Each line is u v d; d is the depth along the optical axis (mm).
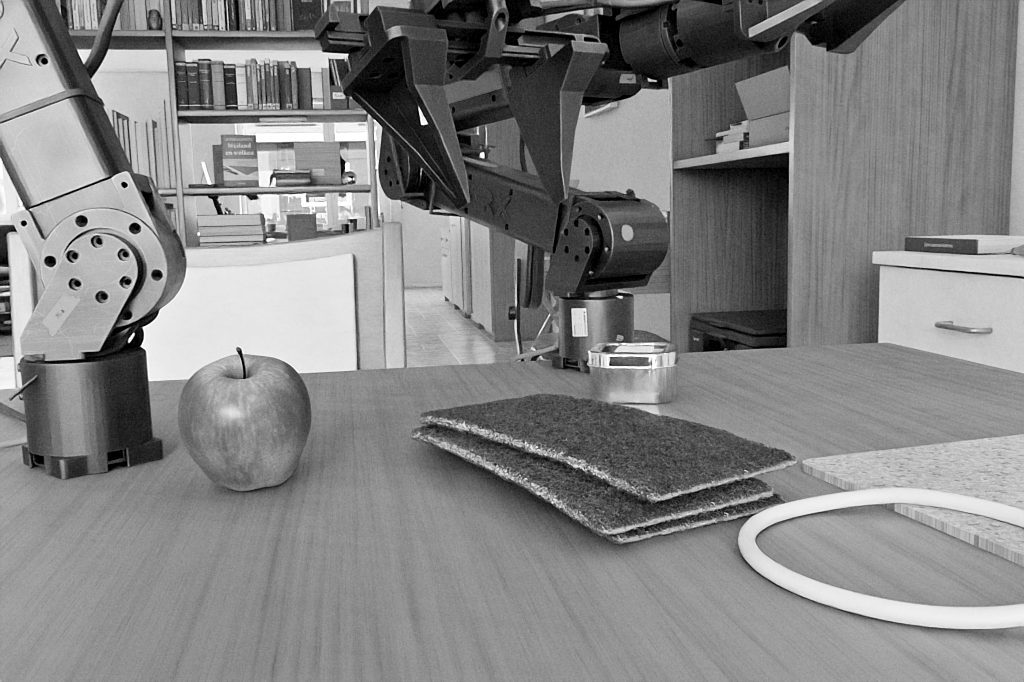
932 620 281
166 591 327
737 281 2737
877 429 536
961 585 315
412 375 759
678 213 2681
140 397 500
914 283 1652
